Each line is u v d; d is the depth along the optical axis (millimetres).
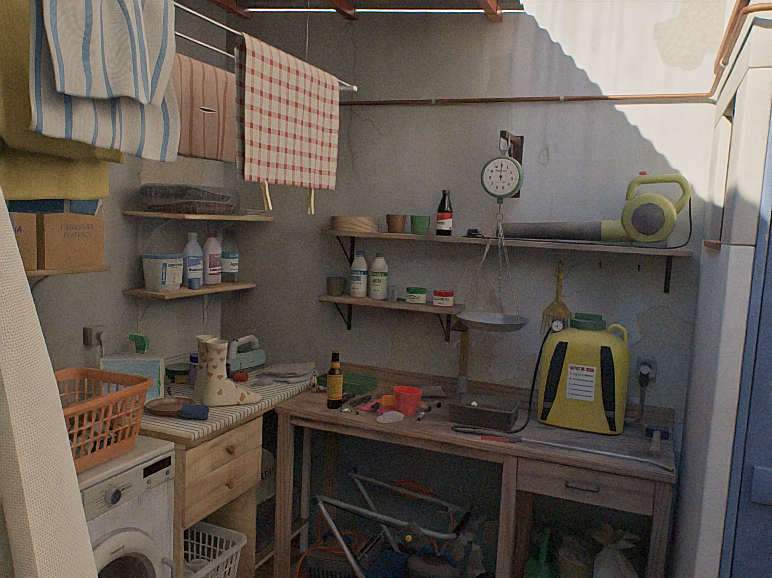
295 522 3098
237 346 3001
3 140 1052
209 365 2479
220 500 2413
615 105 2526
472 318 2617
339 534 2652
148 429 2256
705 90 2406
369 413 2575
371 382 2869
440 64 2772
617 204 2555
